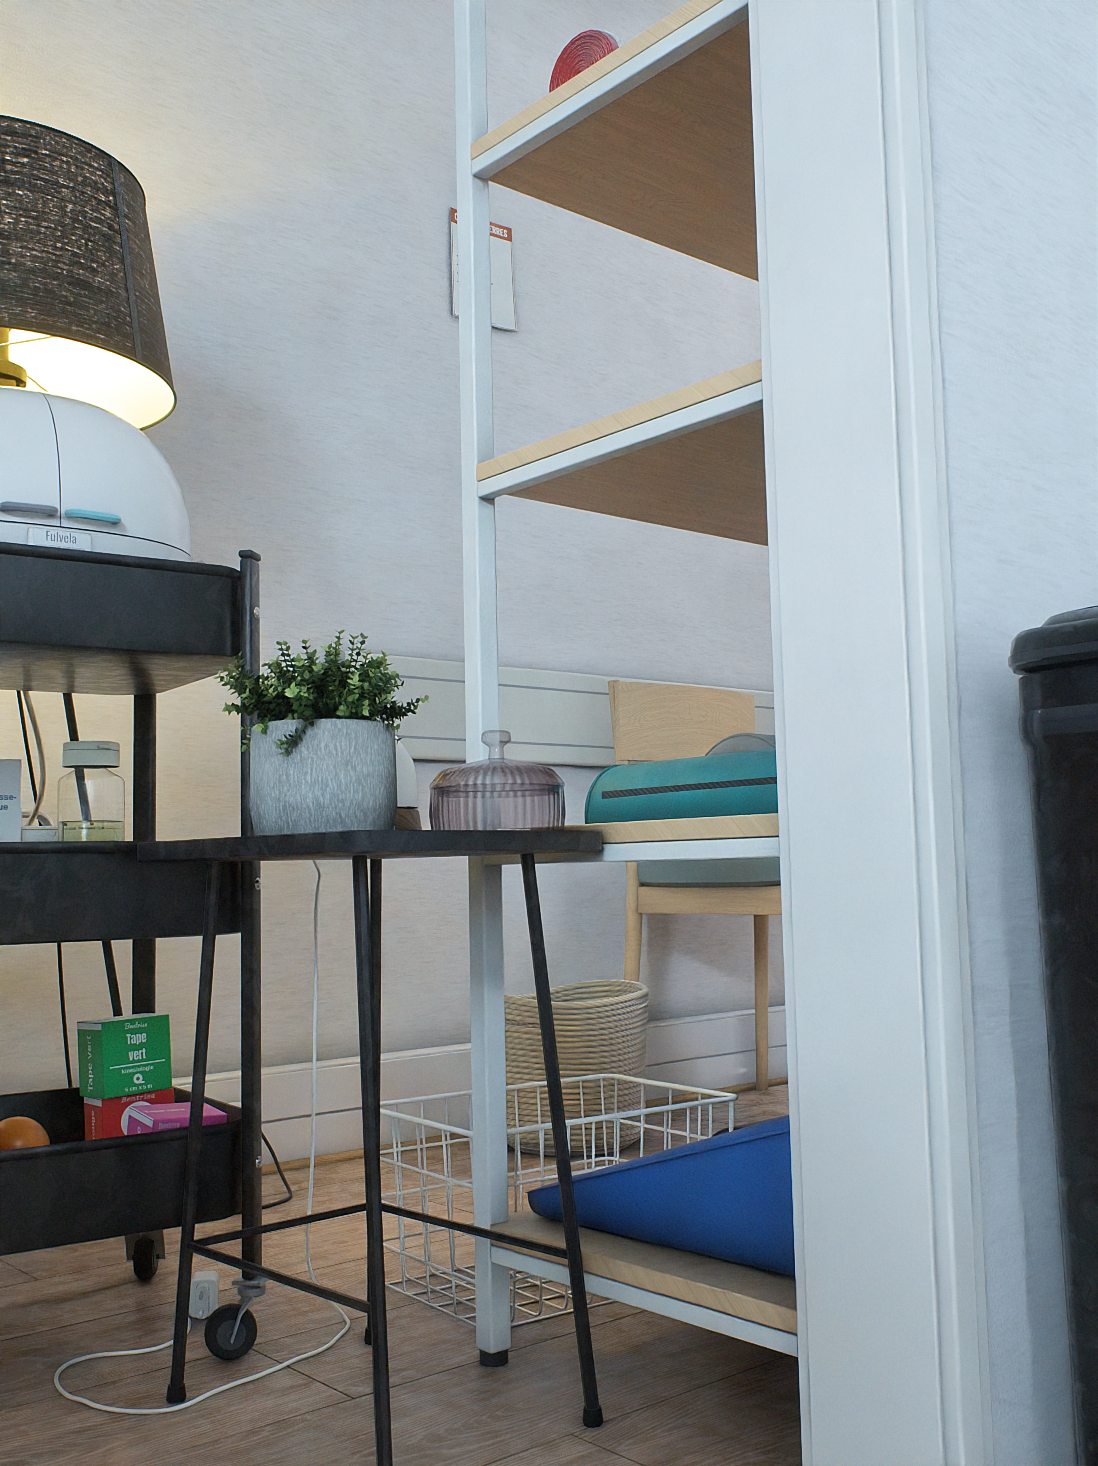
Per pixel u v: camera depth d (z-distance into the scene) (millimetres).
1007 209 1112
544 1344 1396
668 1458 1120
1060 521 1124
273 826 1172
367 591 2504
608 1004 2317
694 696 2831
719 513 1558
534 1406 1235
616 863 2835
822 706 1020
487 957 1369
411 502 2582
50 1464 1135
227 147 2396
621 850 1229
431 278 2656
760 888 2466
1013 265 1111
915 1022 949
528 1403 1242
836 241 1029
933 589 974
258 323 2407
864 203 1011
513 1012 2299
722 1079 2906
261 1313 1514
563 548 2814
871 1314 966
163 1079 1515
